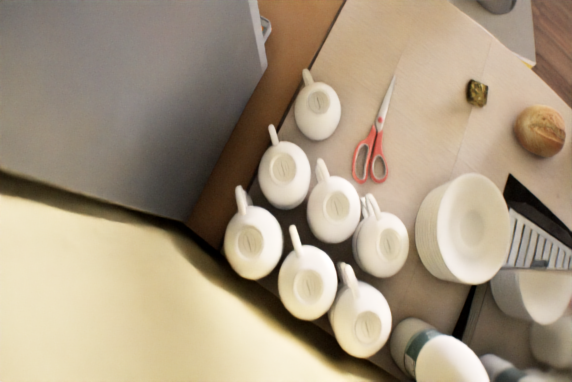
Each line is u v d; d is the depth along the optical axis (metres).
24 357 0.105
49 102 0.199
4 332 0.105
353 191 0.526
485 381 0.311
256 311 0.481
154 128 0.362
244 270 0.463
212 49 0.409
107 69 0.247
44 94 0.192
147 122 0.343
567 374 0.274
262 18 0.632
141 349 0.187
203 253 0.601
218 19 0.387
